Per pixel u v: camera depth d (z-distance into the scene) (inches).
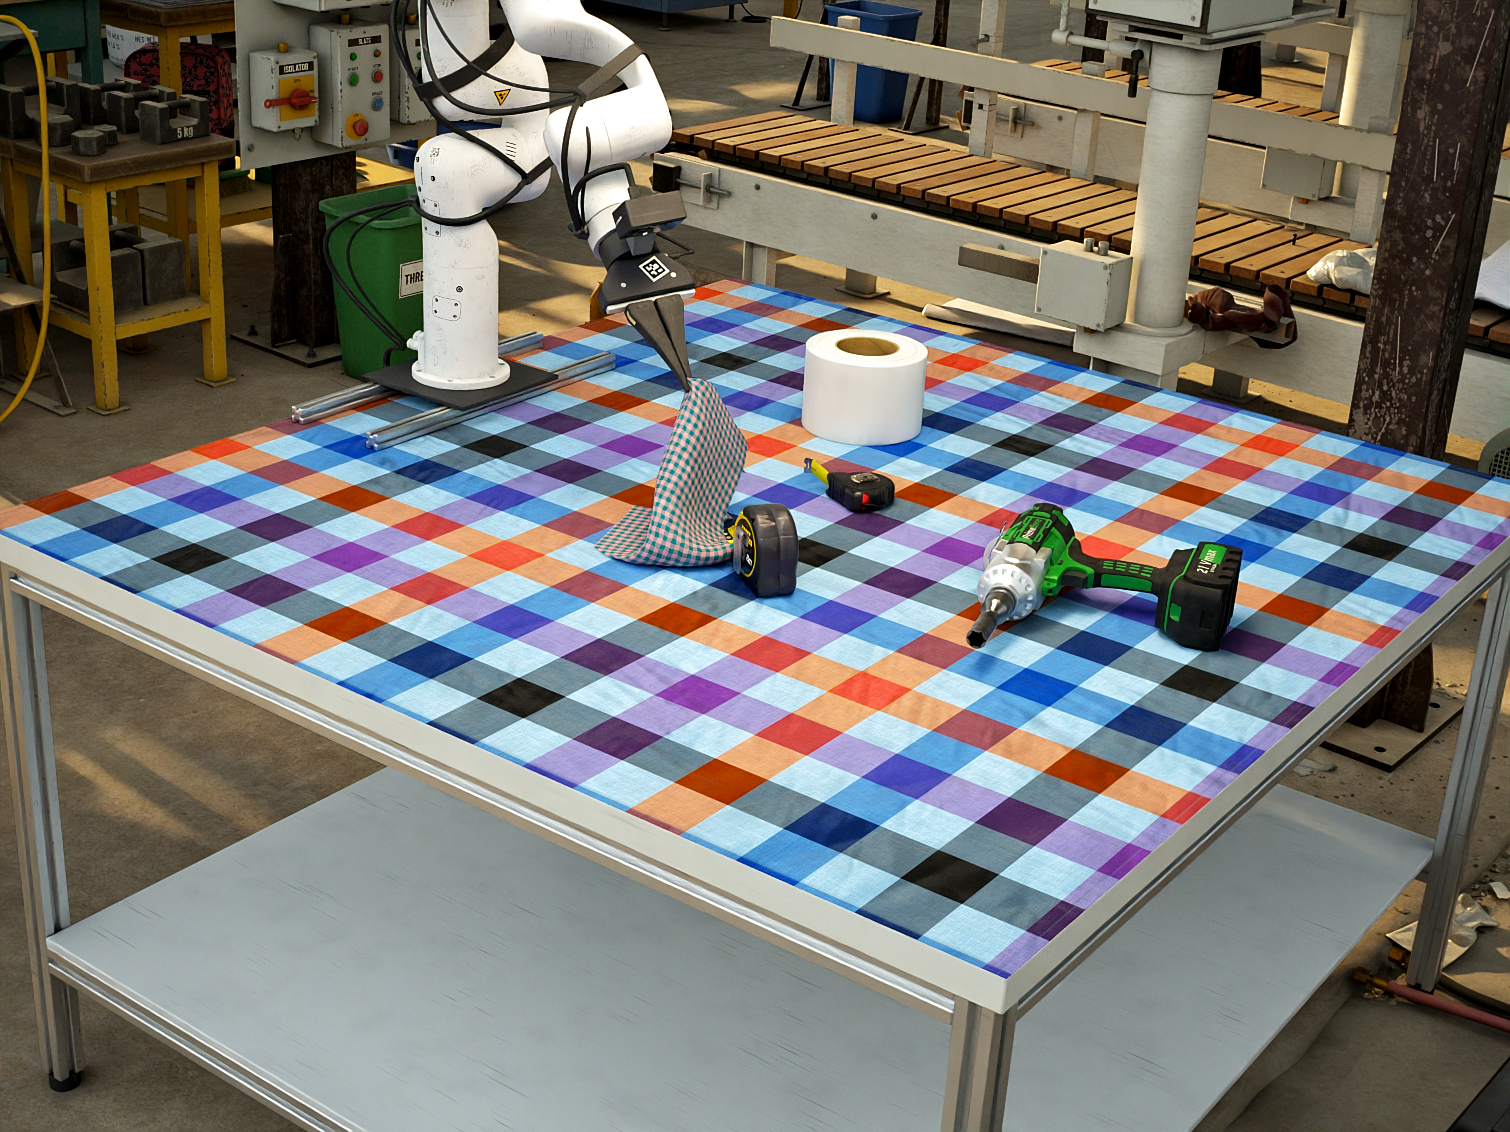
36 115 184.97
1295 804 115.09
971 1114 65.52
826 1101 89.33
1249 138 199.68
